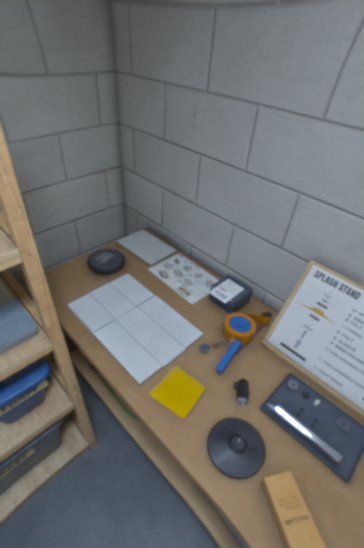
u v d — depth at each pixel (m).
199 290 1.237
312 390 0.919
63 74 1.126
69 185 1.379
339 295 0.902
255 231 1.089
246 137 0.956
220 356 1.001
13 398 0.944
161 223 1.480
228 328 1.023
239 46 0.847
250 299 1.214
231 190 1.088
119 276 1.277
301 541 0.628
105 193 1.540
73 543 1.209
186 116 1.091
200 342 1.039
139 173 1.436
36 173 1.246
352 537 0.678
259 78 0.845
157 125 1.215
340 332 0.903
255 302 1.203
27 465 1.259
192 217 1.299
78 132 1.282
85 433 1.334
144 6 1.022
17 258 0.689
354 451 0.792
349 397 0.890
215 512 1.099
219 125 1.008
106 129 1.366
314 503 0.705
